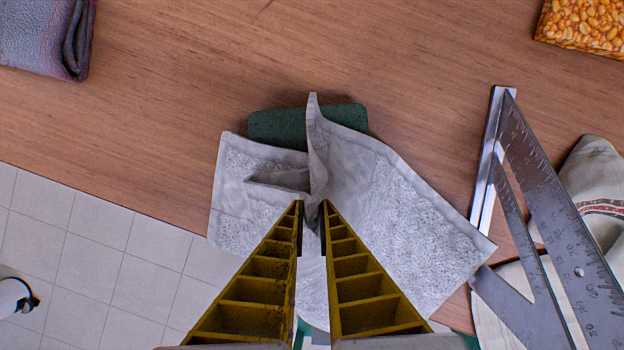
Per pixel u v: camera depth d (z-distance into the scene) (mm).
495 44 216
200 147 234
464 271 217
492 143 221
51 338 1288
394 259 232
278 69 224
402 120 226
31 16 202
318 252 142
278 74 224
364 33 218
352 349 57
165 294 1238
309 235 129
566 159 221
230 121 231
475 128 224
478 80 220
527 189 176
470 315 245
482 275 214
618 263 198
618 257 198
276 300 83
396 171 214
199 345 58
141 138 235
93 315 1264
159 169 238
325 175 127
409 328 66
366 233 219
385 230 228
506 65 217
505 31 214
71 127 236
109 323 1267
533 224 222
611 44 199
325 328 237
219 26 221
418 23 216
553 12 198
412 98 223
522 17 212
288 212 121
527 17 212
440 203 225
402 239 230
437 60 219
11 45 200
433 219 227
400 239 230
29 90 233
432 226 228
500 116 216
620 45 199
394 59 220
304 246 137
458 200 232
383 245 230
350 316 74
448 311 246
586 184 200
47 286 1254
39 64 205
